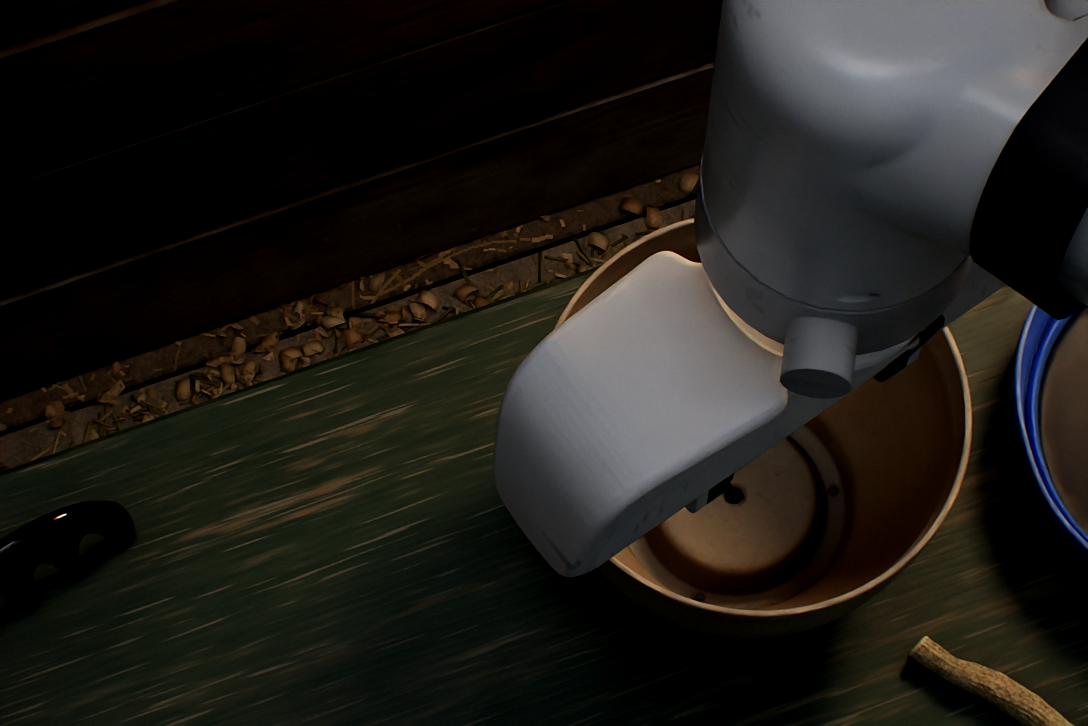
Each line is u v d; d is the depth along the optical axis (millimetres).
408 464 1174
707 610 1039
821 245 701
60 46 1427
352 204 1708
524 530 825
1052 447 1177
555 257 1814
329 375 1188
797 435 1177
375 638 1145
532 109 1685
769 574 1145
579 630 1148
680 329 781
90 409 1772
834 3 649
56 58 1436
